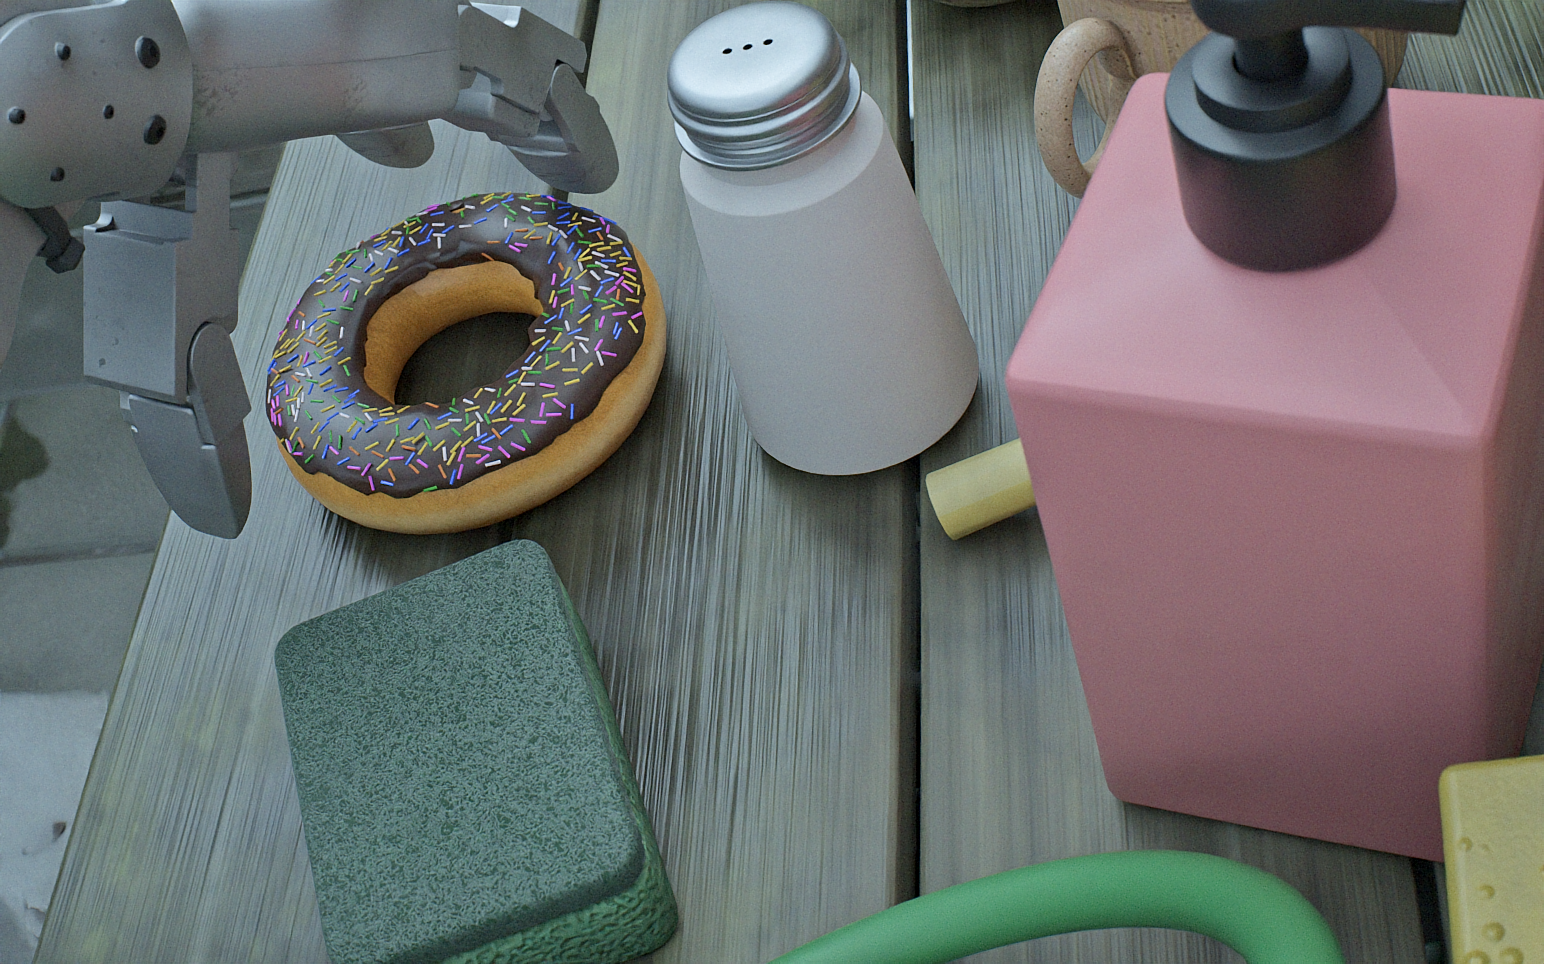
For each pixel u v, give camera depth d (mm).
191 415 456
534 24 503
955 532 458
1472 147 327
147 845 465
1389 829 361
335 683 446
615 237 536
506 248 544
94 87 388
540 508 513
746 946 401
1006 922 362
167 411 458
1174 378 314
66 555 1793
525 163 544
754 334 467
